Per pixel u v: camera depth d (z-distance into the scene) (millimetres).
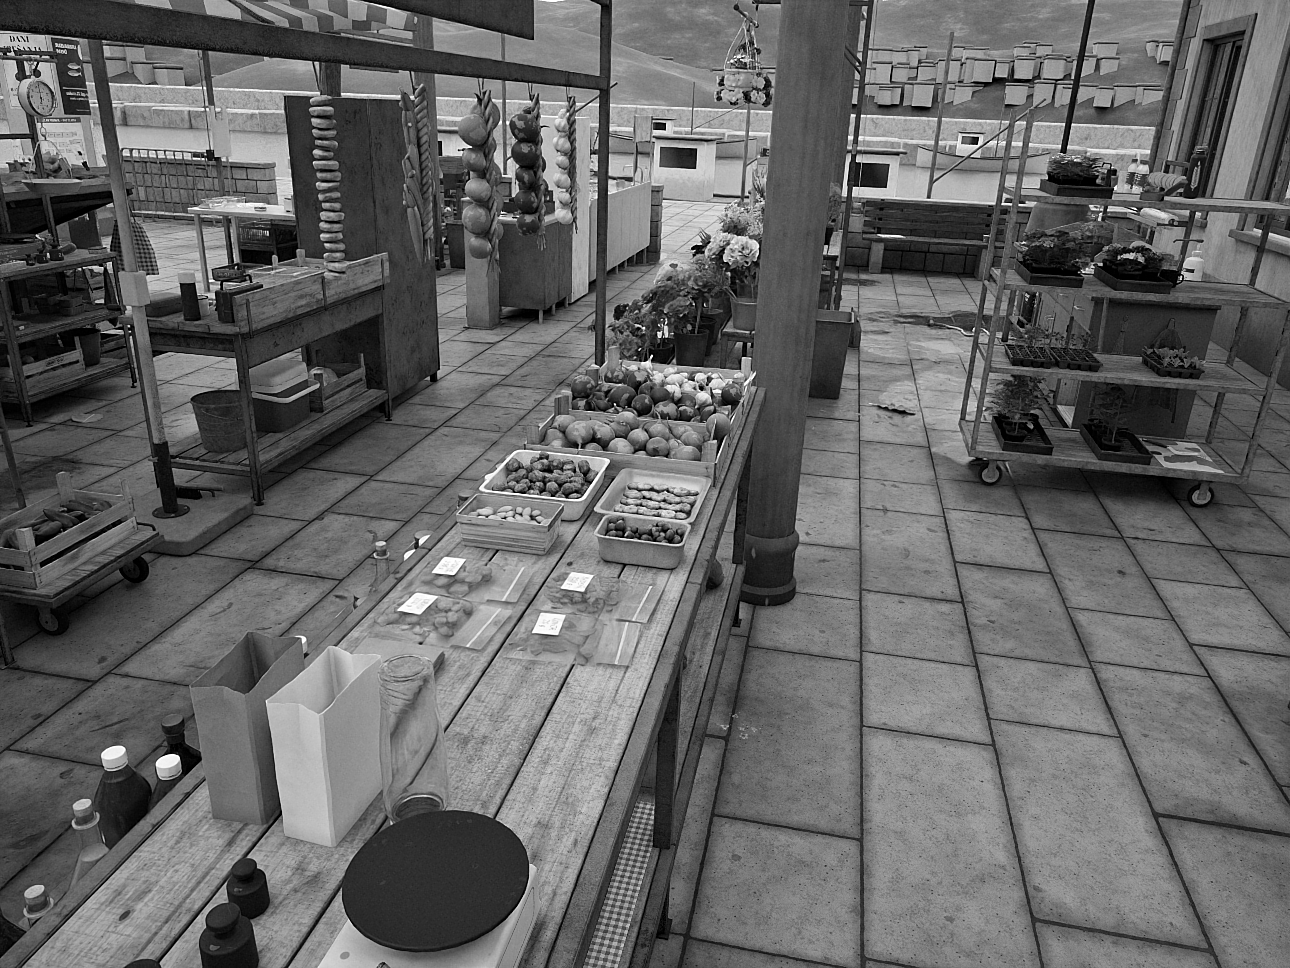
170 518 4095
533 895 1054
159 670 3156
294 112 5239
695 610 1845
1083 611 3791
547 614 1692
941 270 12046
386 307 5621
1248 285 4879
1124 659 3462
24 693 3008
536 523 1996
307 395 5028
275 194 13657
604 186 3089
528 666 1594
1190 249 9610
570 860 1189
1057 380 6152
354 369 5568
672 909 2300
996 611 3763
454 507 2971
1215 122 9561
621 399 2788
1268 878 2473
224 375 6439
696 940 2217
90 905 1095
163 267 10193
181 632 3381
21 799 2564
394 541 4141
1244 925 2323
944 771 2827
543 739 1413
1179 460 4939
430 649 1589
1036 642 3551
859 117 6929
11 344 5144
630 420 2593
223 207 8375
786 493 3601
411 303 5945
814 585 3910
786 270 3282
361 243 5434
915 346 8077
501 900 957
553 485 2183
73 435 5227
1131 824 2644
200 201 13729
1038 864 2487
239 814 1224
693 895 2343
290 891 1125
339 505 4480
